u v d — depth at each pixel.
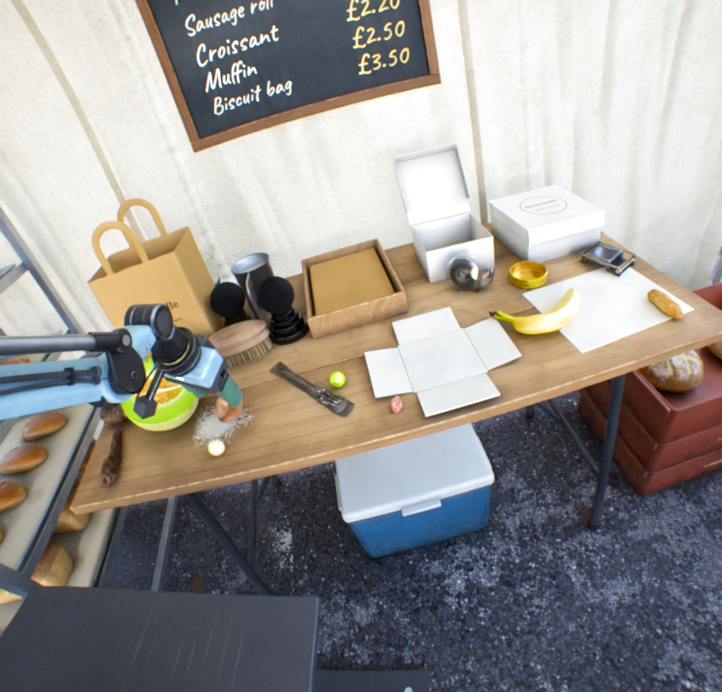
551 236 0.828
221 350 0.801
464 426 1.139
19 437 1.117
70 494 1.044
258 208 1.070
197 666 0.392
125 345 0.386
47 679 0.412
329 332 0.838
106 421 0.749
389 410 0.649
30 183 0.926
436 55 0.855
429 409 0.618
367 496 1.038
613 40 0.916
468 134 1.032
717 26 0.941
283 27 0.791
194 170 1.001
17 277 0.904
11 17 0.759
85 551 1.003
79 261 1.064
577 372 0.612
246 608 0.436
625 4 0.877
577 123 1.026
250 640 0.405
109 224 0.704
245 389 0.770
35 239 1.011
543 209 0.877
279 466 0.615
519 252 0.894
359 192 1.098
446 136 1.034
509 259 0.911
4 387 0.288
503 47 0.903
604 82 0.970
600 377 0.604
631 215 1.228
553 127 1.027
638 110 1.033
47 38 0.783
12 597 0.890
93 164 0.945
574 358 0.635
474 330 0.742
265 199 1.057
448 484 1.010
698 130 1.086
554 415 1.104
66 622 0.458
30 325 1.170
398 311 0.834
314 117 0.969
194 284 0.829
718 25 0.940
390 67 0.867
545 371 0.631
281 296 0.802
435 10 0.850
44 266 1.061
